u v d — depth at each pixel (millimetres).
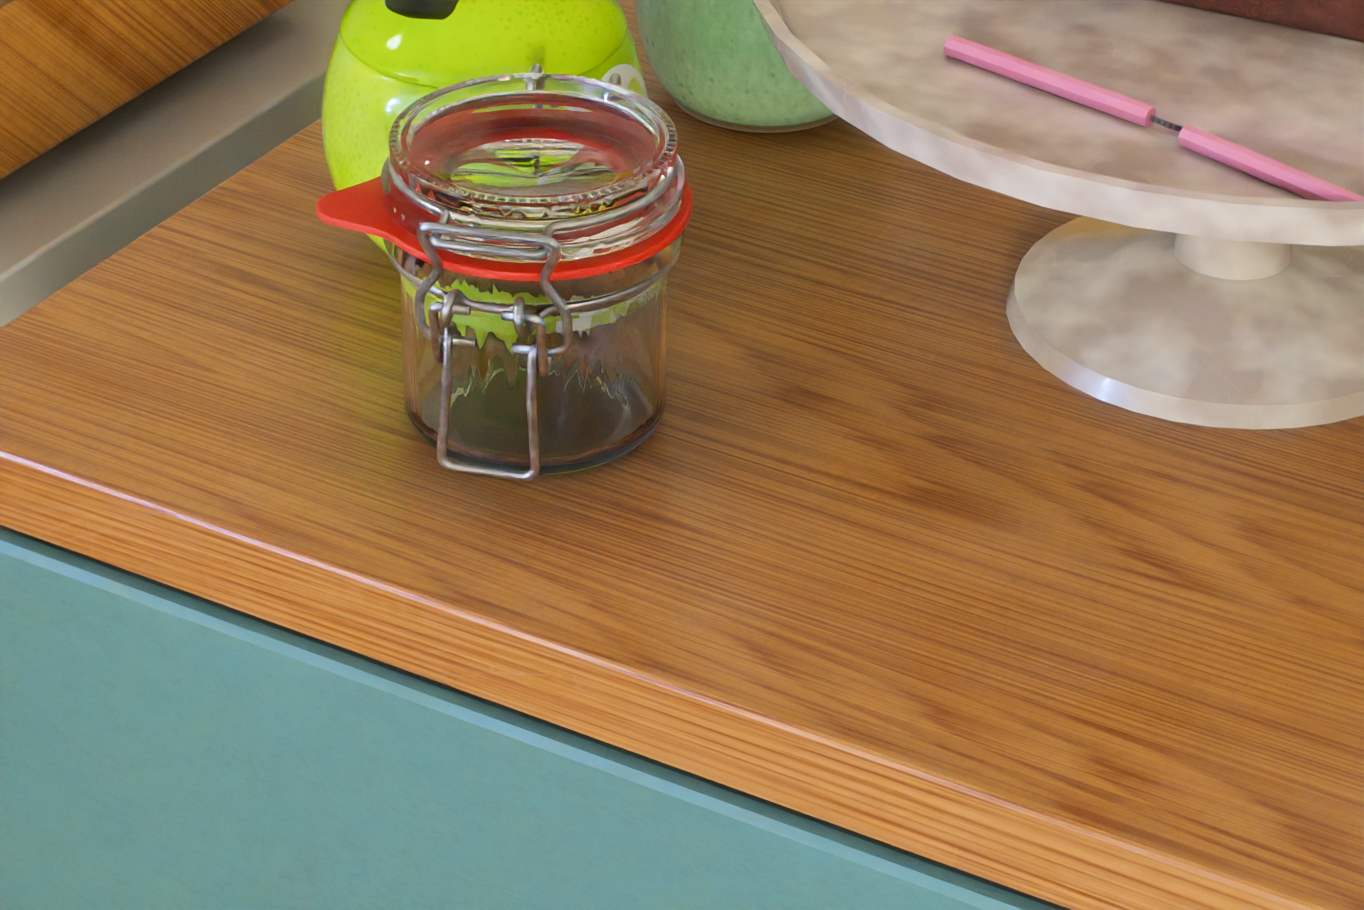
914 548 902
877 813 836
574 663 864
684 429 948
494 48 966
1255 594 887
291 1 1324
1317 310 976
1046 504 920
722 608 878
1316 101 894
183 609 927
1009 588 887
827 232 1041
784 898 864
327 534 903
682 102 1095
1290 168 852
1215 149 863
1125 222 851
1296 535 910
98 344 980
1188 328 970
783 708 844
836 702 846
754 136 1091
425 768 907
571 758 879
